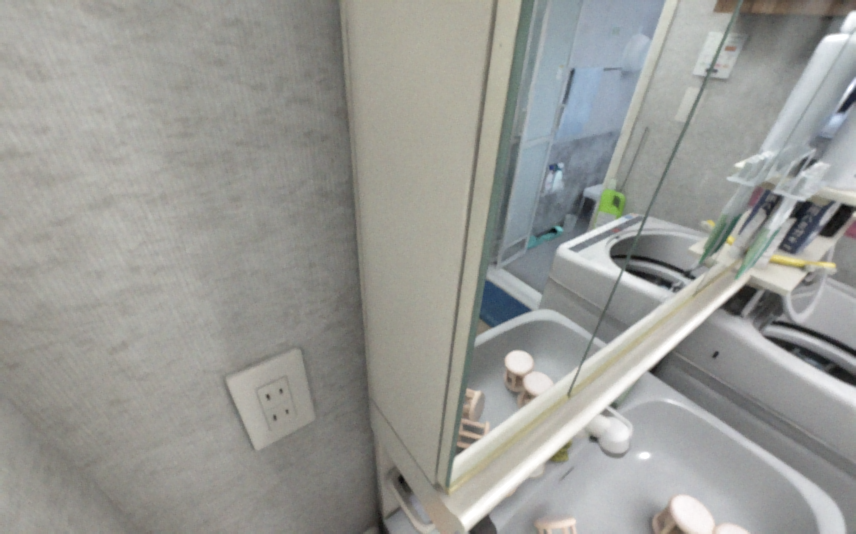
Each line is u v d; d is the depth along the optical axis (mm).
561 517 720
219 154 239
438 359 280
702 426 853
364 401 478
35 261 211
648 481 868
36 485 232
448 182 203
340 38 248
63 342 240
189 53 206
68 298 229
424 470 388
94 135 199
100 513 296
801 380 801
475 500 366
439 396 300
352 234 334
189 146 227
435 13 171
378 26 209
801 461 852
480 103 168
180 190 236
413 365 323
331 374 413
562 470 757
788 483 743
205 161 236
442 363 277
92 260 227
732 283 690
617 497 838
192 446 346
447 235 219
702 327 931
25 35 169
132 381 280
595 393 482
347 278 357
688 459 872
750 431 919
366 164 275
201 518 403
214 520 418
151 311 263
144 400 294
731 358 898
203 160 236
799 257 781
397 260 283
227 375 329
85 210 213
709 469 844
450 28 167
